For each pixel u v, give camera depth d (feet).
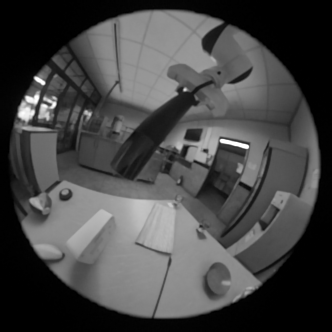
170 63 1.629
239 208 2.802
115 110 9.252
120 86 4.055
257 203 1.148
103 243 0.222
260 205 0.986
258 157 2.325
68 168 2.411
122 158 0.280
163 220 0.842
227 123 4.822
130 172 0.297
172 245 0.460
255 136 2.468
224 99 0.359
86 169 3.840
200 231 0.684
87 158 3.732
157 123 0.317
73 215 0.247
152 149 0.341
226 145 11.061
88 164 3.887
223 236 1.779
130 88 4.747
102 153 4.299
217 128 5.916
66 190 0.343
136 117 11.545
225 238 1.608
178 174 9.896
